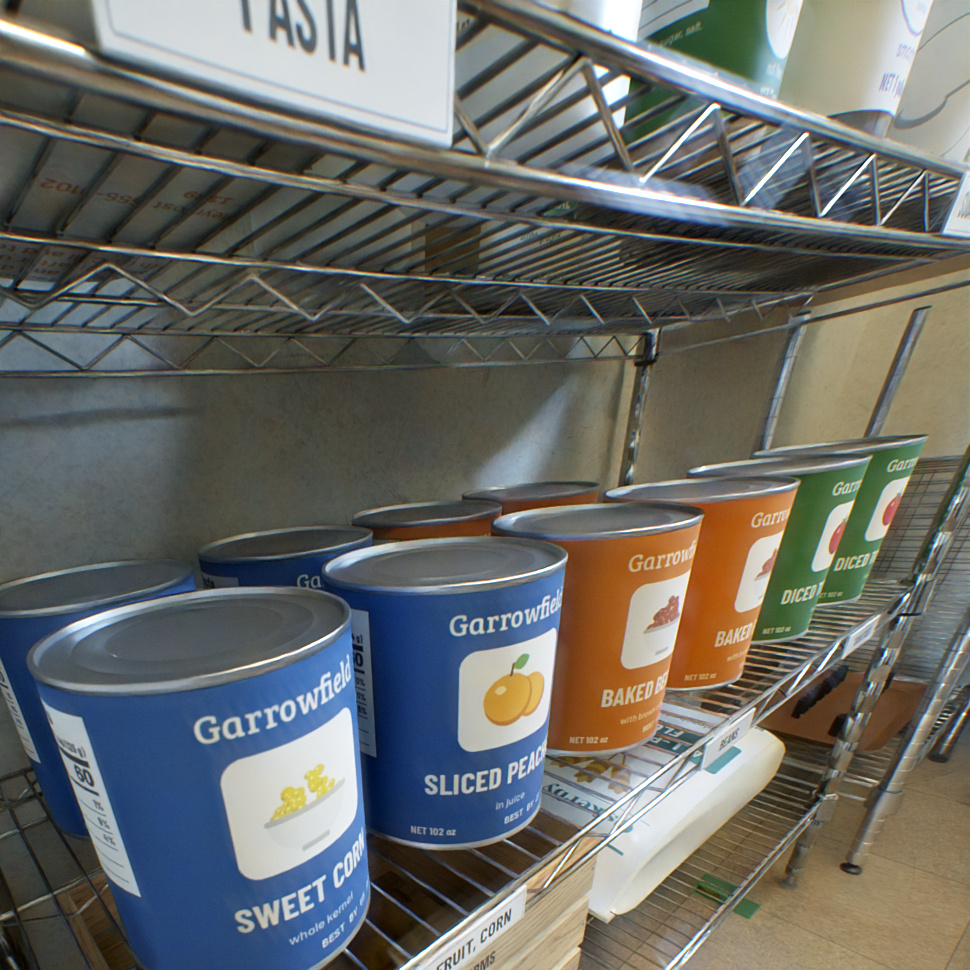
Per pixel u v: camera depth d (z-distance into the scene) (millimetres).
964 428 1459
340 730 271
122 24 116
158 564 473
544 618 333
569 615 430
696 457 1242
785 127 266
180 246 324
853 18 355
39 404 503
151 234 304
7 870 622
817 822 983
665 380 1073
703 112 230
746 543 501
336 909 306
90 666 252
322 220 302
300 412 653
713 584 517
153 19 119
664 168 301
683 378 1107
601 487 1064
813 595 640
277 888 274
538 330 758
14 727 578
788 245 497
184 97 128
